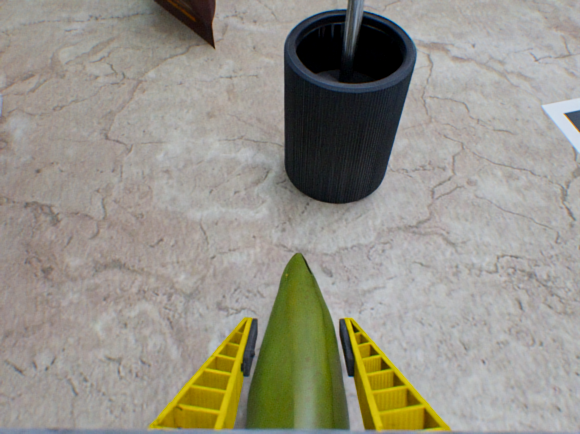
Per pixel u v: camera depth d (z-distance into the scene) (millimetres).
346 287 202
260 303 198
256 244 214
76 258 210
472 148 247
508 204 227
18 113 261
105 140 250
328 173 208
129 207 225
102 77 278
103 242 214
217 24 308
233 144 248
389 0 324
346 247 213
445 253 212
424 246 214
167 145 248
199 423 113
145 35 301
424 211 225
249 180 235
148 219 221
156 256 210
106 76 278
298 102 186
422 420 114
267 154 244
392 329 192
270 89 272
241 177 236
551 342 189
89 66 284
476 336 190
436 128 255
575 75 280
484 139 251
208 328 192
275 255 211
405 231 218
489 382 180
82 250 212
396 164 241
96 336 190
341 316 195
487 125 257
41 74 279
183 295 200
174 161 242
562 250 213
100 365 183
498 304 198
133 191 231
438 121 258
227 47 294
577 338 190
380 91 172
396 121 196
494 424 172
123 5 319
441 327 192
